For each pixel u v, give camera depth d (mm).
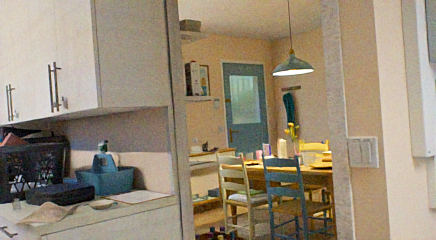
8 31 2608
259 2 4355
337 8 1136
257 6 4505
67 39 1809
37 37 2145
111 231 1611
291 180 3116
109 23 1648
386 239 1070
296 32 6068
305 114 6136
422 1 1163
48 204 1551
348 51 1125
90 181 2032
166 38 1865
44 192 1781
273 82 6588
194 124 5462
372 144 1076
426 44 1167
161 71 1805
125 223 1653
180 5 4250
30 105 2319
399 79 1140
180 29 2099
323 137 5908
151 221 1735
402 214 1113
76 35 1725
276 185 4538
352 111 1126
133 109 1958
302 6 4643
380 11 1083
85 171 2238
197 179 5452
